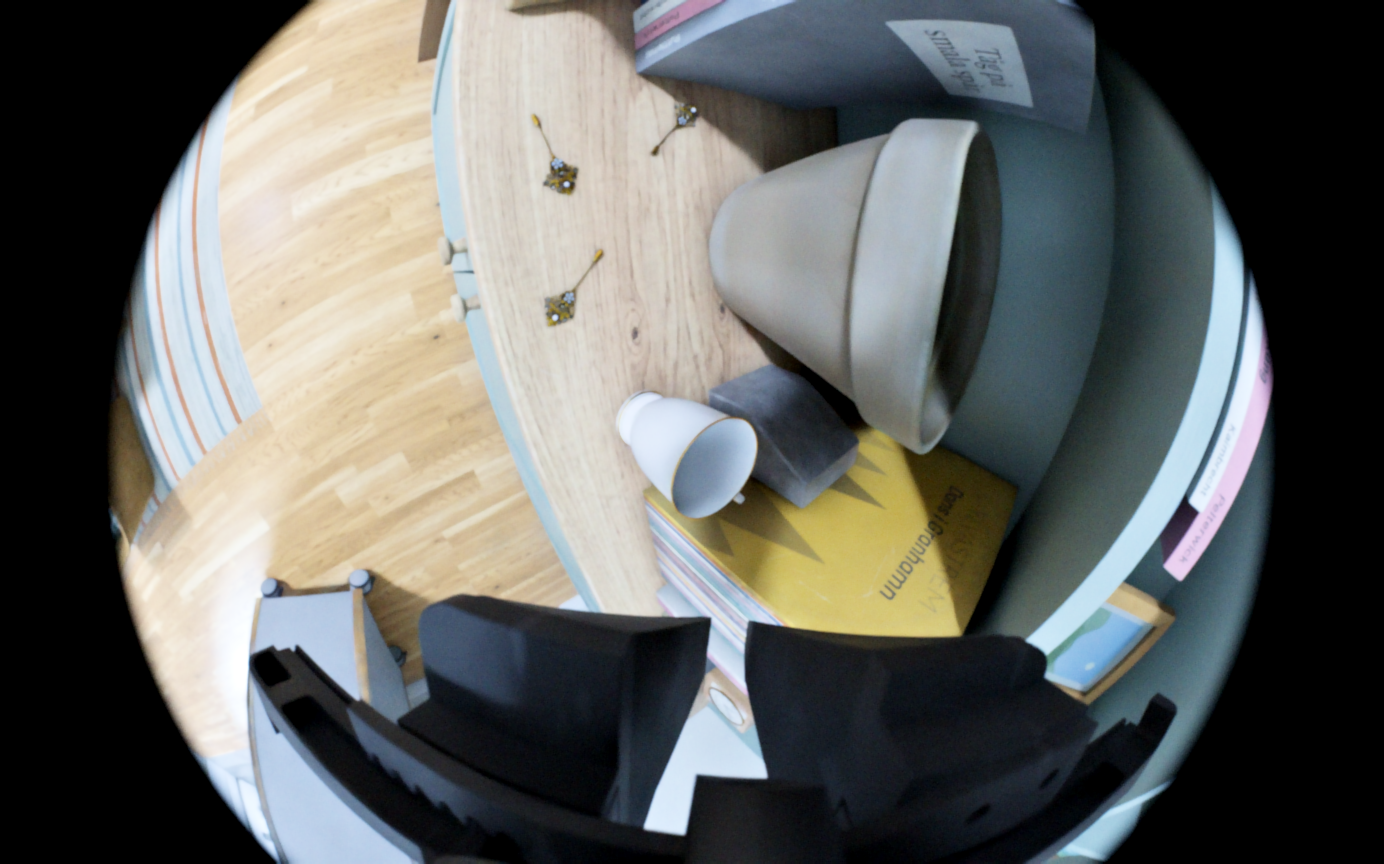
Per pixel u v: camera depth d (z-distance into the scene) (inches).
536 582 46.21
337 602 22.64
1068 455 8.33
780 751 2.04
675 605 17.61
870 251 5.60
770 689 2.59
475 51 3.91
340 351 20.59
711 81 7.71
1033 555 7.91
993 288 9.67
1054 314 8.84
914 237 4.83
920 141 4.41
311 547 22.89
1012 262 9.49
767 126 10.18
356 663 18.50
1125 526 2.80
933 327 5.24
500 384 18.89
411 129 15.52
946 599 9.03
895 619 8.91
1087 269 6.68
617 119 7.37
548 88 5.77
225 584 13.18
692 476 12.36
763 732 2.49
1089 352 7.97
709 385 14.42
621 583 16.30
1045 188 6.54
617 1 4.68
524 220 7.52
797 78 7.03
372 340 22.46
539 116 6.15
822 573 10.67
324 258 16.11
